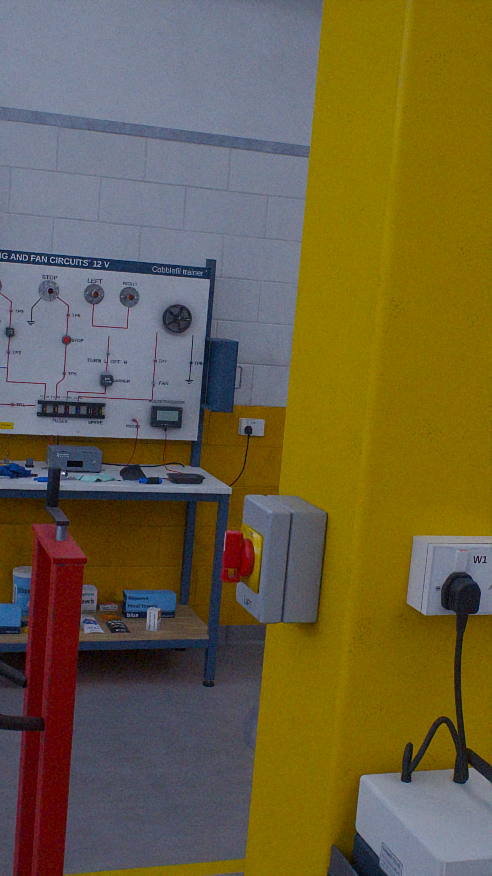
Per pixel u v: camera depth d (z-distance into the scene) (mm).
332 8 1349
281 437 5699
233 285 5497
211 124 5341
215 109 5335
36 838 2092
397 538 1250
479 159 1210
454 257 1219
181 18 5220
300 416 1398
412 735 1296
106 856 3613
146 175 5282
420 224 1200
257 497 1356
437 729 1305
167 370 5325
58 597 2015
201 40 5265
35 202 5144
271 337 5599
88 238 5244
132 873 3525
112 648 5001
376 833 1219
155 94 5237
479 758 1229
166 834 3787
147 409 5324
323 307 1342
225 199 5418
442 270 1217
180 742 4534
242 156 5411
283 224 5528
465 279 1227
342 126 1309
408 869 1149
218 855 3680
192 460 5487
